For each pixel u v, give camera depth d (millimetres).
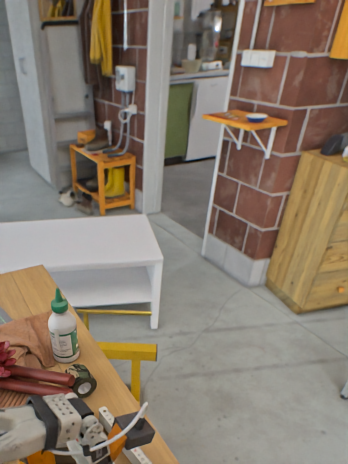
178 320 2226
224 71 4129
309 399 1733
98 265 1860
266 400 1738
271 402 1728
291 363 1917
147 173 3227
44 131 3682
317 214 1914
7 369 696
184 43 4341
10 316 949
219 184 2420
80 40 3353
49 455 574
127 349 1495
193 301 2371
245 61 1912
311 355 1957
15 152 5390
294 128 1857
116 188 3463
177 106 4171
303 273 2090
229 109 2158
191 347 2038
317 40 1628
